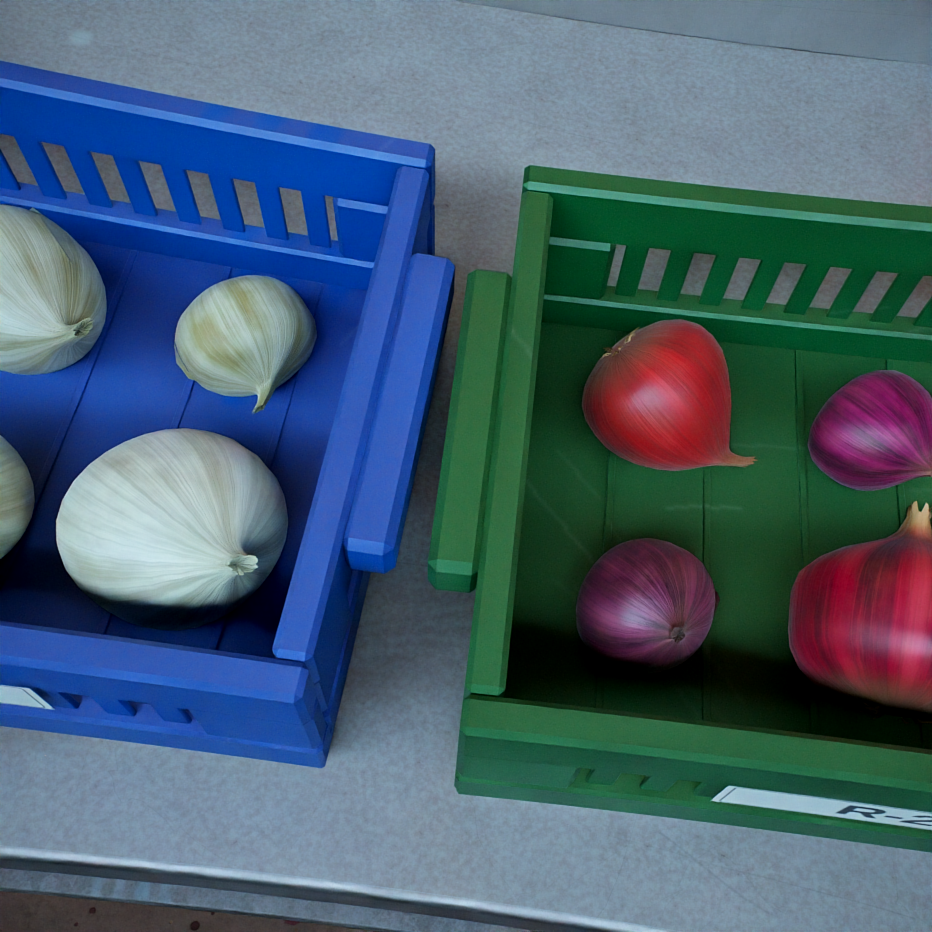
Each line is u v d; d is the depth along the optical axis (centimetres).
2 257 38.7
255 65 54.6
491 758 32.5
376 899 37.3
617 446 40.8
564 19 57.8
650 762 30.7
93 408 43.0
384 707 40.0
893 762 30.3
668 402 39.0
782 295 50.5
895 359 46.9
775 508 43.2
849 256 41.3
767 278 43.6
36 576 39.7
